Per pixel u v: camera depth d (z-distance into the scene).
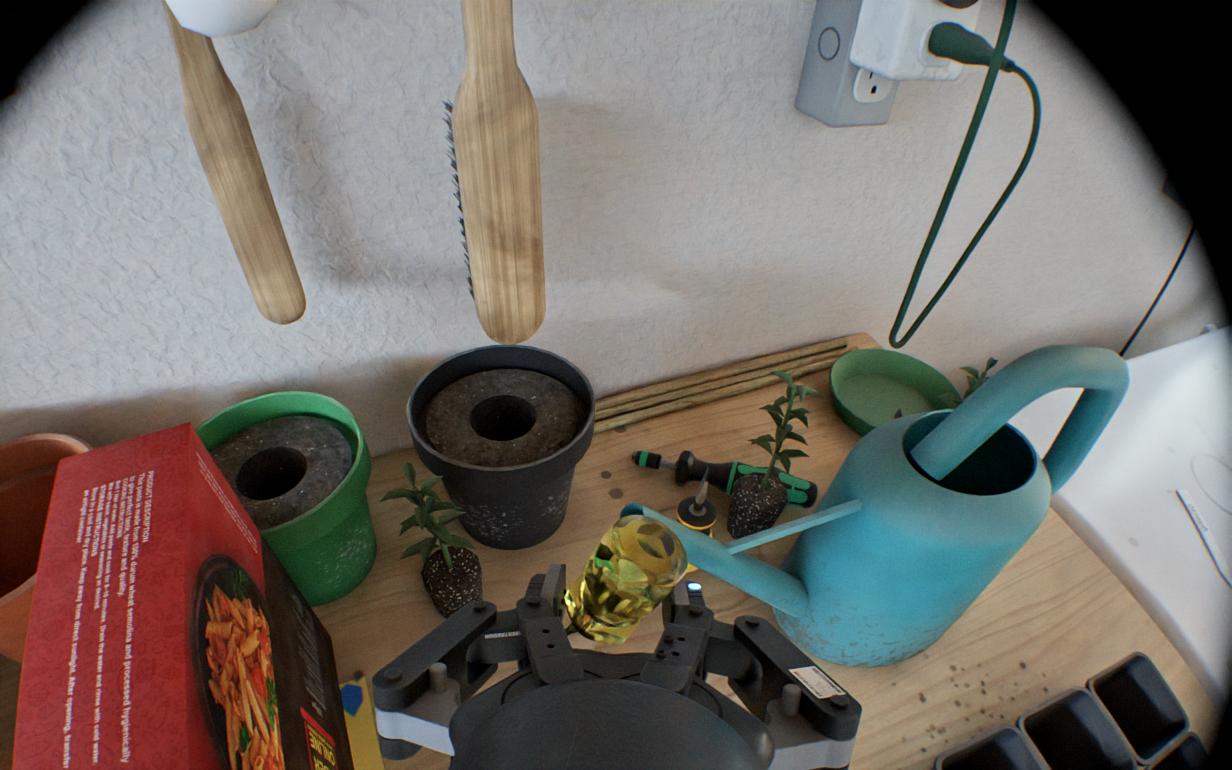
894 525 0.311
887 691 0.400
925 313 0.365
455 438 0.413
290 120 0.327
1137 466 0.598
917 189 0.530
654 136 0.413
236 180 0.303
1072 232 0.659
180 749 0.170
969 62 0.304
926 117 0.471
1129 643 0.414
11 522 0.388
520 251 0.357
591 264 0.477
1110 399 0.306
